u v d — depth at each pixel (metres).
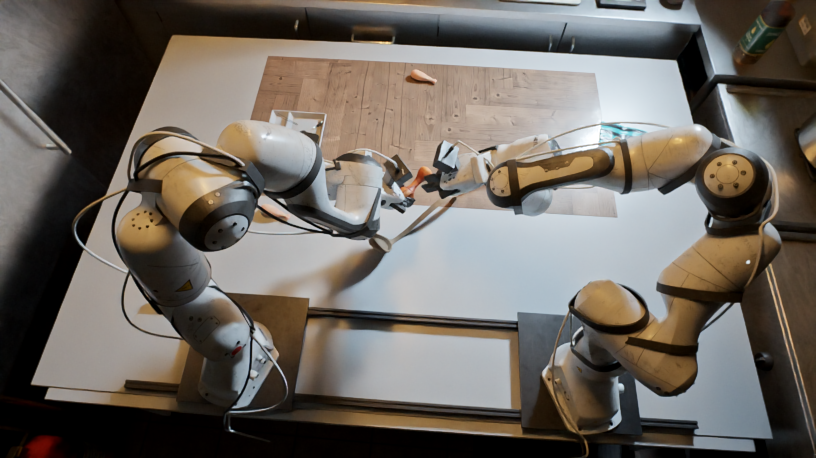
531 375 1.213
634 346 0.870
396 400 1.210
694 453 1.672
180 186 0.656
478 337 1.284
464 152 1.558
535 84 1.692
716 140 0.845
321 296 1.335
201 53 1.763
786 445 1.208
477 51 1.767
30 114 1.232
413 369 1.245
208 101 1.657
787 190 1.453
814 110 1.599
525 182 0.968
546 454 1.850
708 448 1.160
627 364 0.891
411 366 1.249
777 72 1.620
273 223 1.440
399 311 1.316
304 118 1.597
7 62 1.346
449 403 1.207
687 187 1.500
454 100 1.658
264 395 1.190
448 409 1.182
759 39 1.537
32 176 1.326
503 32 1.804
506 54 1.760
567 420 1.104
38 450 1.468
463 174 1.168
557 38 1.807
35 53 1.443
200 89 1.682
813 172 1.483
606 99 1.663
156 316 1.308
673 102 1.658
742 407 1.201
